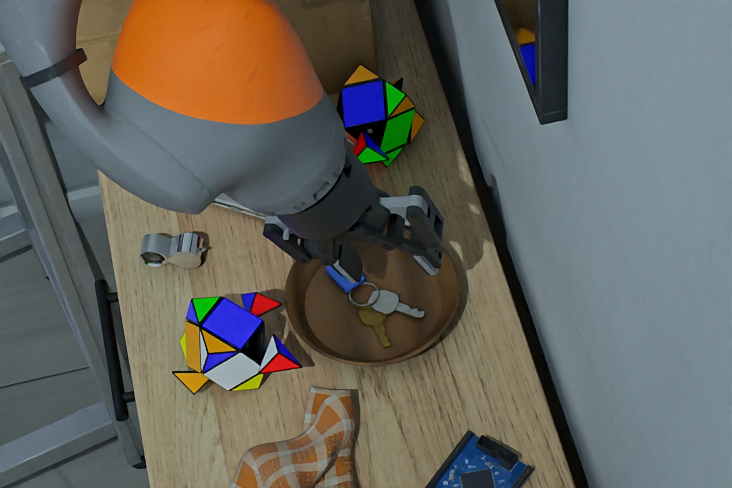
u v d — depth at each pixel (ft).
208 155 3.963
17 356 8.333
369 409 4.869
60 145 8.335
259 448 4.783
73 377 8.216
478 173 5.515
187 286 5.207
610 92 3.379
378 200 4.500
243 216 5.324
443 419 4.814
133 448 7.711
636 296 3.573
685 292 3.146
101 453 7.954
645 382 3.681
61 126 4.038
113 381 5.346
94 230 8.696
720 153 2.711
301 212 4.365
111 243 5.345
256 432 4.883
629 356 3.787
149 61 3.941
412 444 4.785
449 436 4.781
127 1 5.278
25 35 3.930
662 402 3.558
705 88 2.711
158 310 5.174
